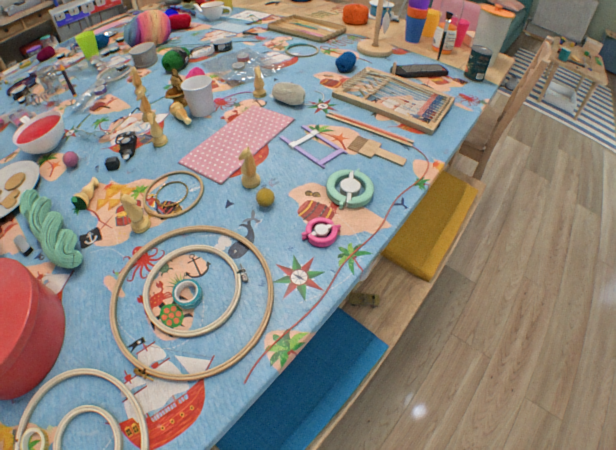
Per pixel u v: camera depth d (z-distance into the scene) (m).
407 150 0.658
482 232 1.454
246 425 0.557
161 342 0.402
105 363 0.376
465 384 1.019
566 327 1.127
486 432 0.904
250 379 0.376
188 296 0.448
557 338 1.101
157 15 0.983
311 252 0.498
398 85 0.842
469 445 0.882
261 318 0.430
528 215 1.524
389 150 0.656
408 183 0.595
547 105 2.305
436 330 1.157
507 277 1.295
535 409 0.934
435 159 0.642
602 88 2.713
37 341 0.337
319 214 0.546
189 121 0.697
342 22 1.197
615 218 1.516
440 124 0.725
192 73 0.789
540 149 1.900
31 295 0.344
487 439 0.888
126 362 0.380
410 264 0.794
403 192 0.578
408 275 0.810
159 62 0.964
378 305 0.743
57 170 0.627
